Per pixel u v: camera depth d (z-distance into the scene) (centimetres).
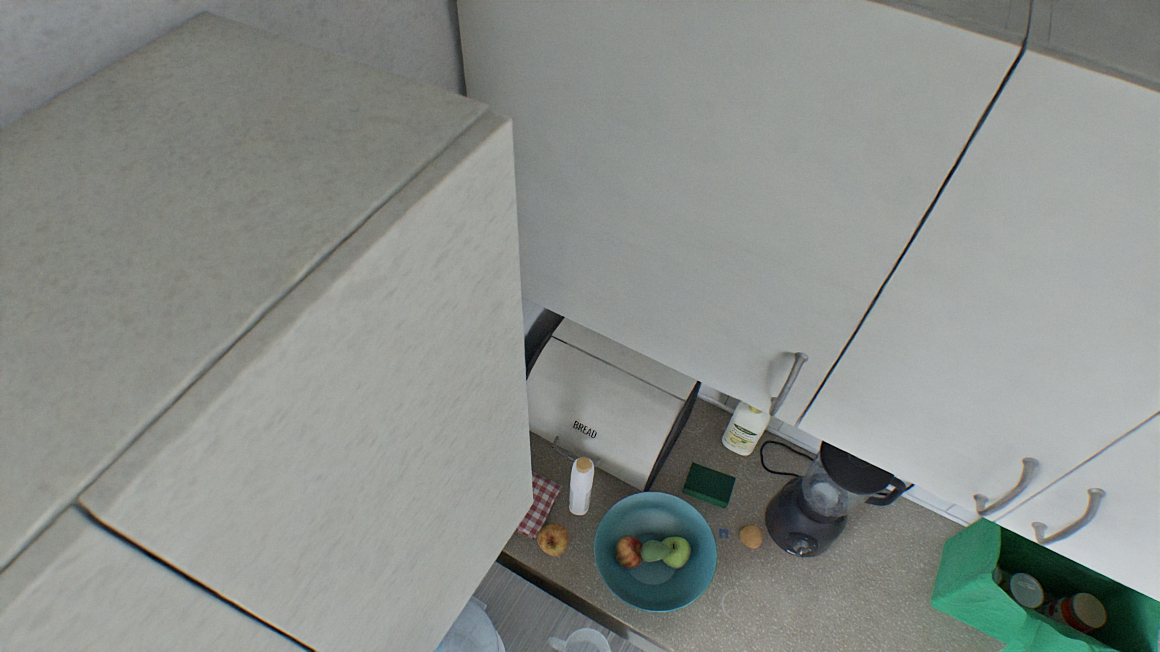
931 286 71.5
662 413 145.3
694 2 63.3
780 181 73.1
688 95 71.6
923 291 72.6
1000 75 52.5
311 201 37.0
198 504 30.7
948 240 66.3
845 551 142.6
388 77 45.0
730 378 104.3
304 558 42.4
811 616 133.9
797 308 85.6
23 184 38.3
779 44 61.7
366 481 45.9
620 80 75.1
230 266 33.9
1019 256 63.0
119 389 29.1
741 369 101.2
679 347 105.8
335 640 52.7
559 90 81.0
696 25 65.0
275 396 32.8
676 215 85.7
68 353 30.3
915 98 58.0
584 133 84.1
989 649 128.6
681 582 136.7
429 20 78.9
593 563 141.5
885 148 63.2
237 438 31.4
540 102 84.2
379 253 35.8
